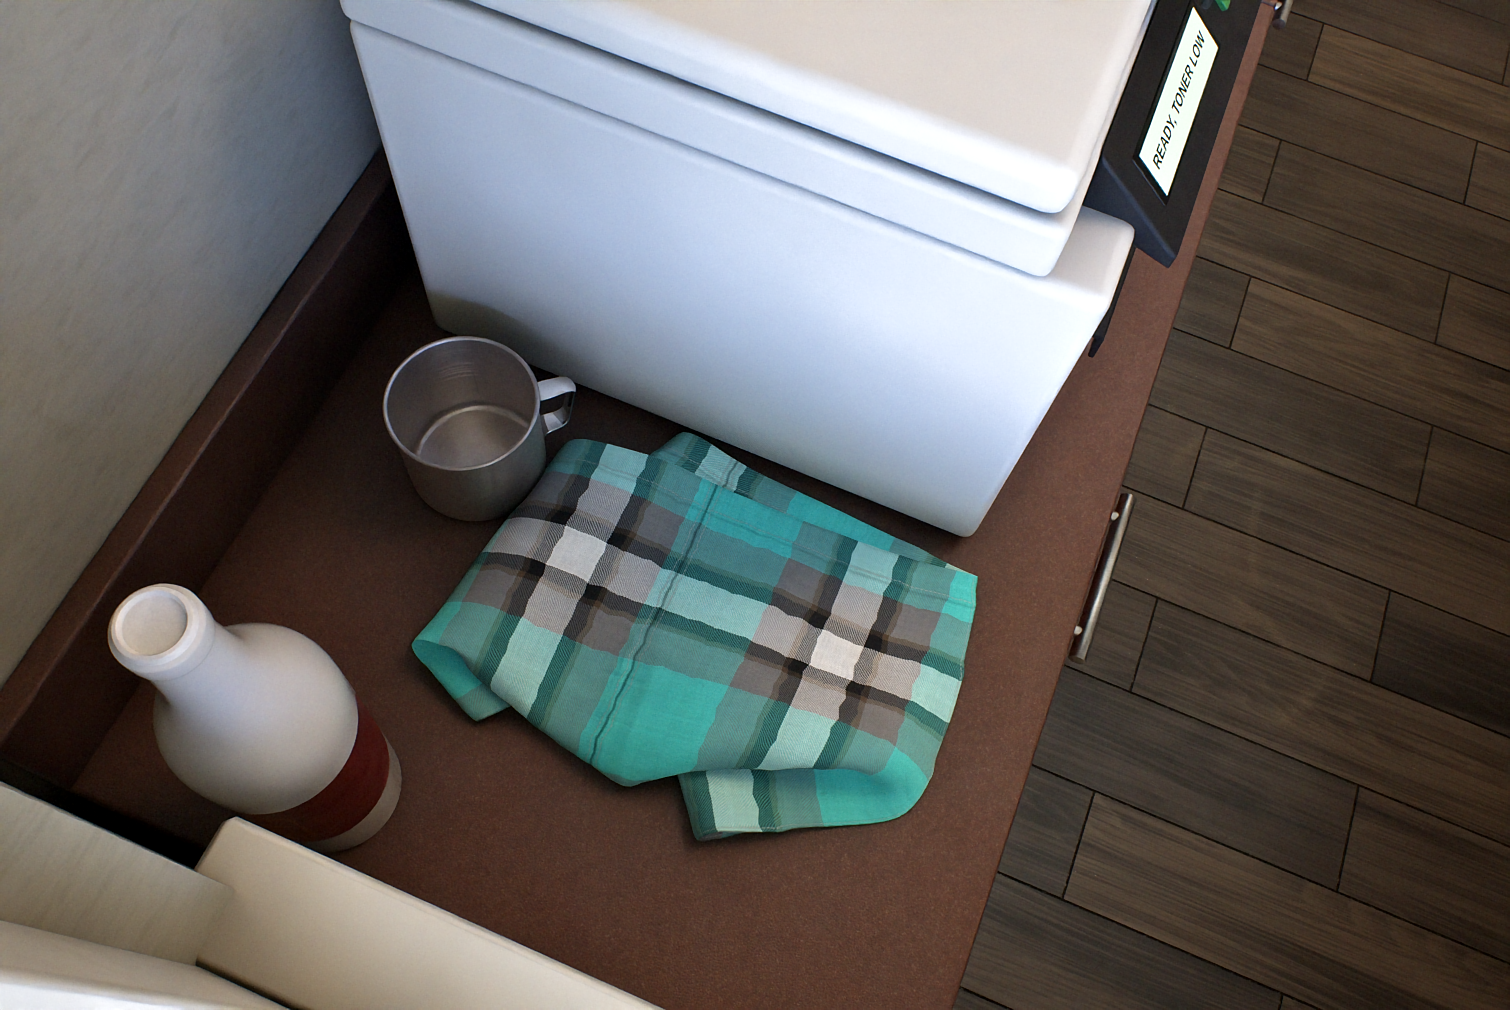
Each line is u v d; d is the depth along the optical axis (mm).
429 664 721
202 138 611
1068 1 528
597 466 774
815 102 507
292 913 483
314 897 486
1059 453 824
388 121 637
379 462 789
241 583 750
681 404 776
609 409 815
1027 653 765
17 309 537
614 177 603
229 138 631
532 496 763
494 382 780
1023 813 1634
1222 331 1965
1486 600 1804
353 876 492
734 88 518
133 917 411
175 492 677
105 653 672
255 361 710
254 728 512
